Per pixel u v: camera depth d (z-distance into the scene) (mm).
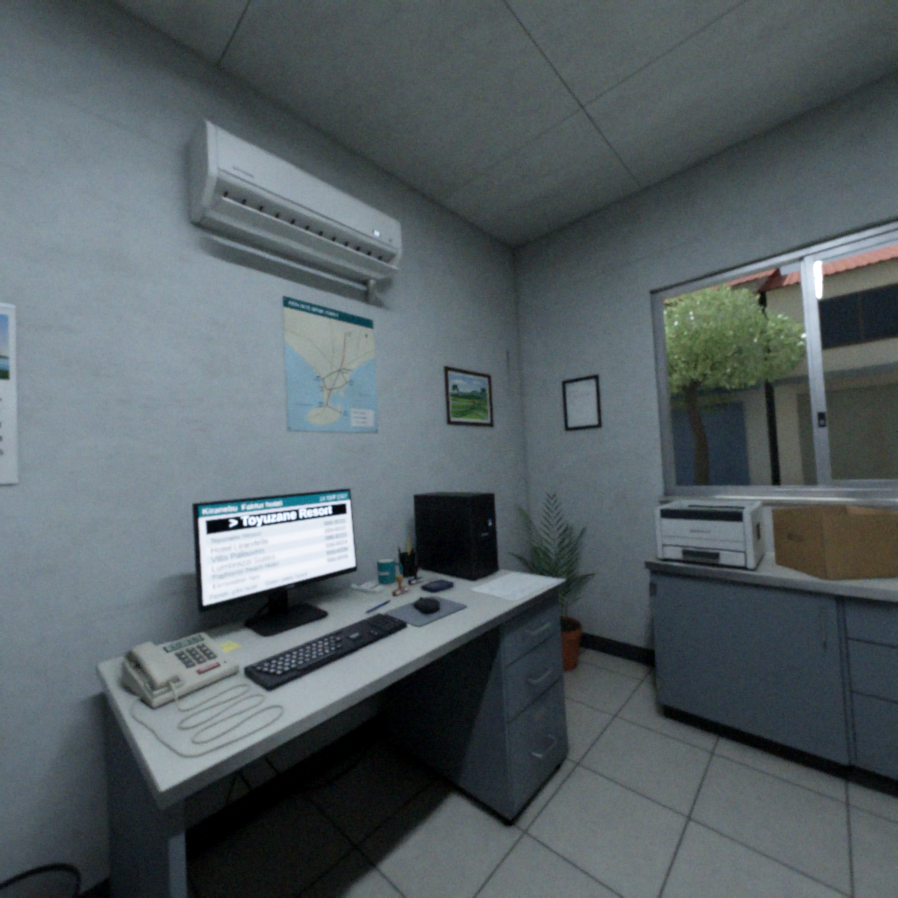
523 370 2972
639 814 1424
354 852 1338
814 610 1529
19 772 1079
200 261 1471
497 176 2231
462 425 2477
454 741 1538
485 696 1434
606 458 2569
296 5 1361
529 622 1517
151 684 919
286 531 1387
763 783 1528
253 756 764
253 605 1534
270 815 1499
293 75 1601
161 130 1405
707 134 2011
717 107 1855
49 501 1151
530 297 2925
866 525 1511
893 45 1606
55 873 1116
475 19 1433
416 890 1208
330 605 1518
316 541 1461
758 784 1524
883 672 1422
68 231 1214
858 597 1468
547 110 1824
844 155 1826
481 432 2610
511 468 2832
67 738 1149
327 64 1565
